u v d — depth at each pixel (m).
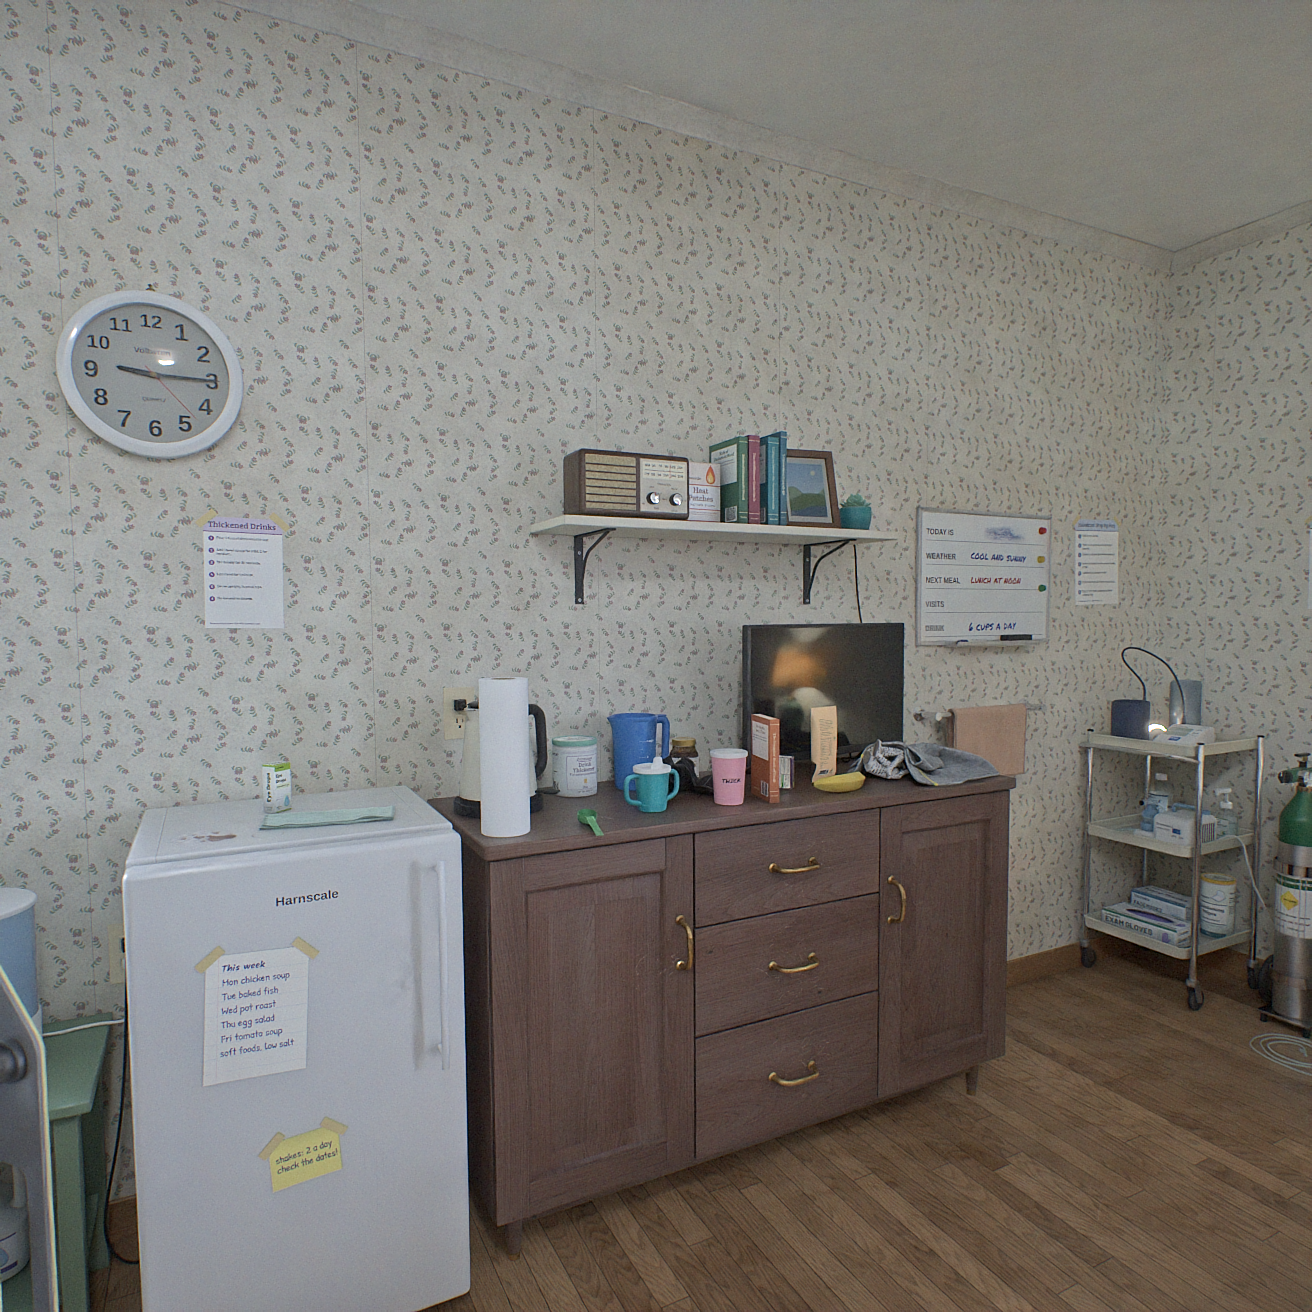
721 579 2.203
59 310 1.543
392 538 1.827
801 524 2.132
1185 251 2.871
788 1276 1.556
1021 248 2.628
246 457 1.692
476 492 1.904
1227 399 2.802
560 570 2.003
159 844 1.348
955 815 1.988
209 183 1.639
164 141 1.602
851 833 1.849
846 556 2.383
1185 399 2.921
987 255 2.565
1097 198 2.519
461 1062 1.440
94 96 1.550
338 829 1.435
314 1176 1.339
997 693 2.682
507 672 1.957
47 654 1.562
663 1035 1.666
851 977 1.870
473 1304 1.498
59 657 1.570
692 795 1.881
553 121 1.939
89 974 1.617
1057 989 2.738
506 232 1.904
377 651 1.825
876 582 2.437
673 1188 1.798
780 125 2.133
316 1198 1.344
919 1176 1.831
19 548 1.535
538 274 1.942
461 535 1.893
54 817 1.580
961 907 2.014
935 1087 2.175
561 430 1.986
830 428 2.335
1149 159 2.304
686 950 1.675
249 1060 1.288
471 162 1.861
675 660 2.154
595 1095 1.603
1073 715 2.850
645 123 2.039
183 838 1.381
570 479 1.877
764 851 1.747
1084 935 2.886
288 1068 1.312
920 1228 1.675
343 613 1.790
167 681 1.651
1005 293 2.607
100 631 1.597
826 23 1.766
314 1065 1.332
